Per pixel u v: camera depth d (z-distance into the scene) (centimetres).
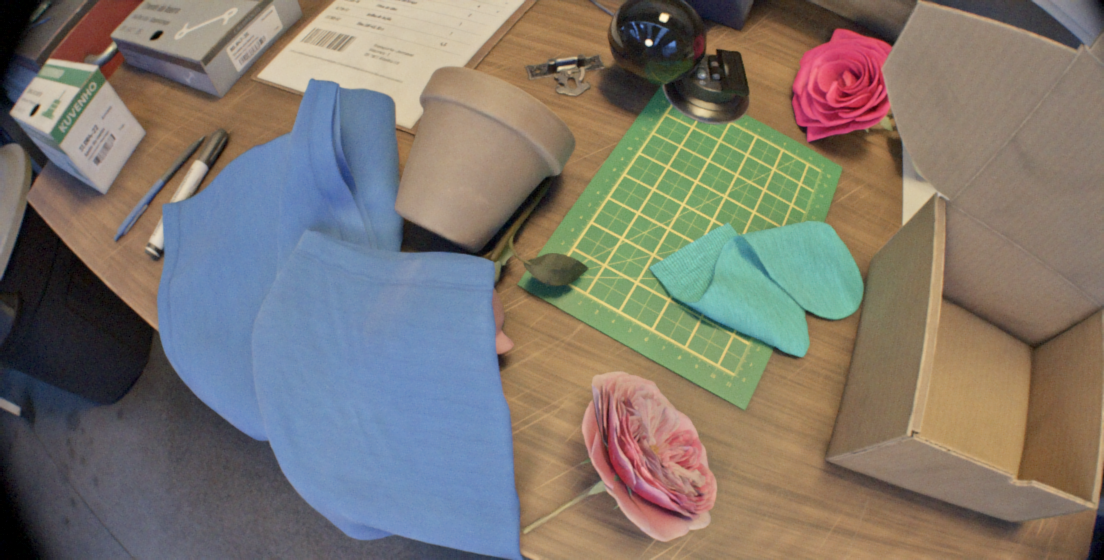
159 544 101.7
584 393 35.1
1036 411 32.5
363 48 47.6
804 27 51.6
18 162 68.5
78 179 42.1
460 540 31.2
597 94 45.5
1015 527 30.0
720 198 41.2
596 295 37.7
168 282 36.4
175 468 111.5
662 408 31.4
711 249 39.0
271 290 33.7
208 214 38.4
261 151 36.0
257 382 31.8
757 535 31.3
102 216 40.0
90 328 95.7
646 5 37.0
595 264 38.6
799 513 31.8
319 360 32.4
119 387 112.9
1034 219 26.1
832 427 34.3
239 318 35.9
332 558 106.6
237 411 33.2
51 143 33.0
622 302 37.5
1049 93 18.7
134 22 44.7
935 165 28.1
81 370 95.8
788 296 37.6
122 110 39.5
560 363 35.9
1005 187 25.8
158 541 102.1
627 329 36.7
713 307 35.8
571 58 45.6
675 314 37.3
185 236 38.5
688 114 44.3
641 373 35.8
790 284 37.7
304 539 107.9
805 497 32.3
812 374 35.8
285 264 35.9
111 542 99.0
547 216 40.4
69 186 41.8
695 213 40.6
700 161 42.6
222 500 109.6
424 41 47.8
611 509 32.1
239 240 36.4
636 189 41.3
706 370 35.7
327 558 106.5
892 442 25.3
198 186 41.3
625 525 31.7
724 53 43.8
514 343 36.4
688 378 35.4
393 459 31.6
